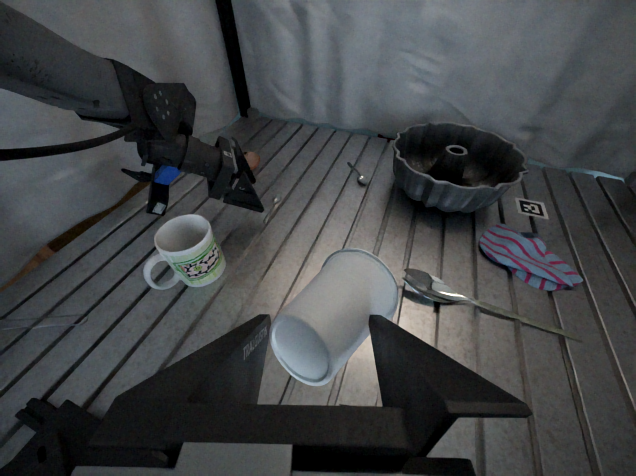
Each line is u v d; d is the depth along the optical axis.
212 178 0.441
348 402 0.314
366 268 0.183
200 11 0.626
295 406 0.056
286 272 0.443
